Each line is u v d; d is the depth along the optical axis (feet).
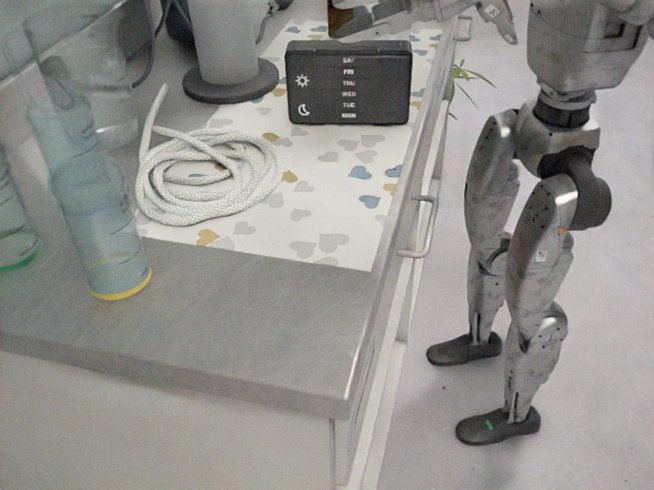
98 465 2.357
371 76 2.546
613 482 4.487
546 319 3.985
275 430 1.884
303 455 1.936
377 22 2.080
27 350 1.886
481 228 4.365
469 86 9.365
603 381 5.168
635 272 6.165
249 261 2.063
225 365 1.730
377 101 2.617
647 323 5.647
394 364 4.911
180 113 2.865
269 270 2.027
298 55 2.513
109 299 1.919
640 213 6.890
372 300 1.912
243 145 2.621
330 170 2.459
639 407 4.966
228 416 1.900
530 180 7.431
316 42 2.572
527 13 11.606
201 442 2.045
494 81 9.473
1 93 2.527
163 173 2.411
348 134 2.670
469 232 4.478
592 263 6.282
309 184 2.388
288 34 3.545
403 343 5.074
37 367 2.002
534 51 3.323
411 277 4.621
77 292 1.969
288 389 1.675
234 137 2.566
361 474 3.168
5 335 1.862
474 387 5.153
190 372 1.740
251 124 2.757
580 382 5.166
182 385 1.793
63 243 2.159
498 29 2.256
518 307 3.821
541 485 4.483
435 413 4.970
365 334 1.813
